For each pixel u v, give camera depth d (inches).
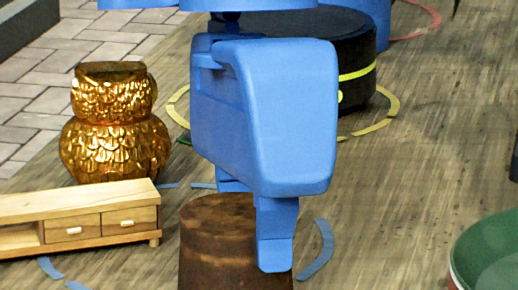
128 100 34.80
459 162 38.10
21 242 32.17
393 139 39.79
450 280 27.66
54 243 32.13
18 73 147.72
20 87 143.36
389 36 49.31
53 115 135.22
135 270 31.90
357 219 34.53
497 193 36.04
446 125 40.86
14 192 36.26
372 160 38.27
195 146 32.65
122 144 34.95
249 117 25.83
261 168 25.79
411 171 37.50
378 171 37.51
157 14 169.44
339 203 35.48
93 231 32.32
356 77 40.92
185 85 44.46
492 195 35.92
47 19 162.32
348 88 40.80
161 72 45.74
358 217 34.65
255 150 25.81
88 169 35.20
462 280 26.87
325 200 35.66
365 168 37.72
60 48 156.30
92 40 159.33
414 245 33.09
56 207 32.00
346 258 32.44
